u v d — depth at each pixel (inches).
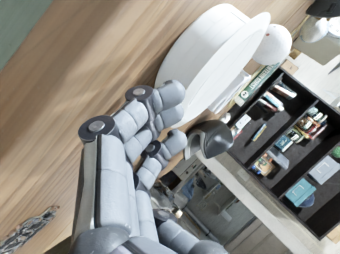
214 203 174.42
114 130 2.73
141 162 4.04
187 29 4.44
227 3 5.12
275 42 8.34
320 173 62.15
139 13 3.17
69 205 7.53
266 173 73.39
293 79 65.07
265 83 77.81
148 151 4.11
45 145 3.84
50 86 3.08
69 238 86.71
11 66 3.30
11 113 3.24
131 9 2.99
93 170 2.28
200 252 2.92
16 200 4.51
